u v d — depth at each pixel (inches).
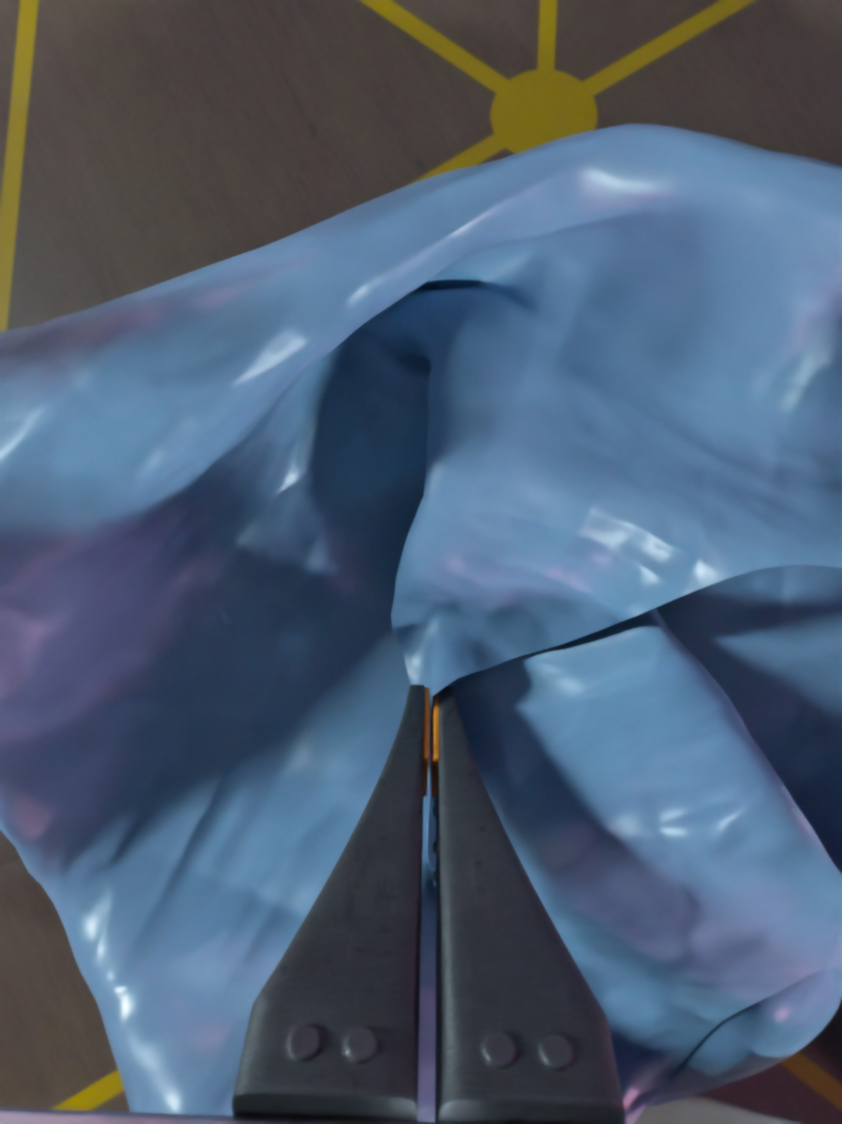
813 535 6.32
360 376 7.30
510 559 6.32
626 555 6.25
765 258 5.72
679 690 6.27
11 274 8.12
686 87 8.02
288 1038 3.92
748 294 5.98
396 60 8.15
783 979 5.47
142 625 6.95
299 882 6.62
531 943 4.46
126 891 6.85
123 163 8.17
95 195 8.15
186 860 6.99
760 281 5.87
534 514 6.05
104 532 5.83
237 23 8.25
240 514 7.19
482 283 6.68
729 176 5.36
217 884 6.81
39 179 8.19
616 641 6.84
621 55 8.07
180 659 7.21
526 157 5.13
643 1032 6.44
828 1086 7.23
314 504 7.54
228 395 5.28
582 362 6.33
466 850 5.09
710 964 5.72
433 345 6.22
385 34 8.18
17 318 8.08
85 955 6.67
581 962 6.40
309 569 7.56
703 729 5.89
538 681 7.07
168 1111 5.60
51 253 8.12
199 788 7.26
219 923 6.55
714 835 5.41
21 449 5.28
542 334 6.29
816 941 5.17
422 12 8.18
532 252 6.45
